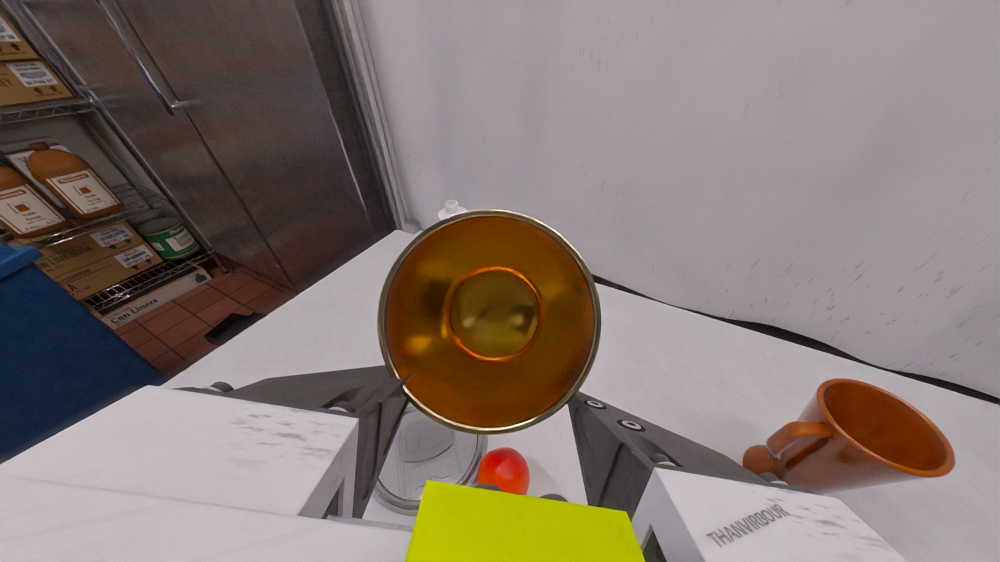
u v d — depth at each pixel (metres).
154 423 0.055
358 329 0.535
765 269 0.462
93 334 0.880
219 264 1.772
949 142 0.322
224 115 0.851
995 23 0.272
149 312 1.585
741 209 0.425
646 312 0.550
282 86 0.672
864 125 0.334
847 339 0.469
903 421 0.267
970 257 0.352
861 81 0.316
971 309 0.373
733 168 0.401
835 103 0.332
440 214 0.544
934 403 0.415
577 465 0.367
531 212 0.603
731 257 0.470
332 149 0.715
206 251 1.776
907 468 0.229
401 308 0.119
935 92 0.306
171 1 0.684
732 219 0.437
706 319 0.534
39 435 0.780
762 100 0.353
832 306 0.460
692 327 0.521
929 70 0.298
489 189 0.626
